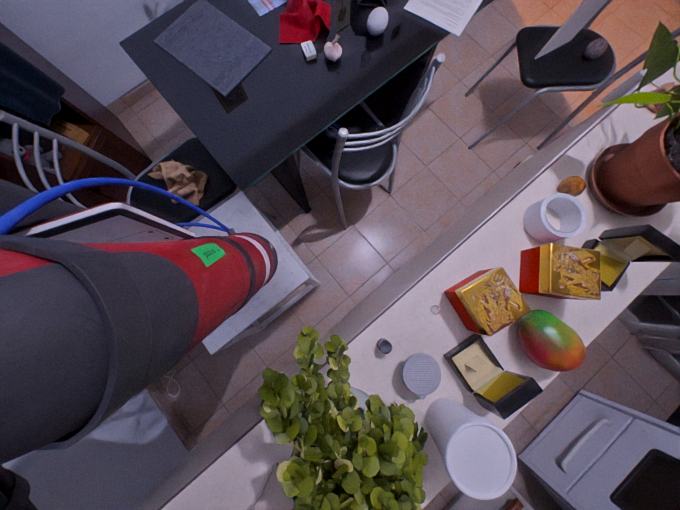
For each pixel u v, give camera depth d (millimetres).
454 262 545
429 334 521
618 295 533
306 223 1476
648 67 492
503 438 383
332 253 1447
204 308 195
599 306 530
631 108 604
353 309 1364
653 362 1349
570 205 525
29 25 1100
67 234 297
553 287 456
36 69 923
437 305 531
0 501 206
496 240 553
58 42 1193
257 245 382
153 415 1198
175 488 703
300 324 1383
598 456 1039
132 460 994
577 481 1024
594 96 1132
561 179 576
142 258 148
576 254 466
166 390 1330
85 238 318
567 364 436
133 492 925
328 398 386
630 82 773
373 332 522
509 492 1034
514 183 941
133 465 985
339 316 1390
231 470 481
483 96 1609
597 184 569
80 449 884
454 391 503
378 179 1049
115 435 1006
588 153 586
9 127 1148
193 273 186
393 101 1333
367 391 504
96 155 890
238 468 482
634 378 1336
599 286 457
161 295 148
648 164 459
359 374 509
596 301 531
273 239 843
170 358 162
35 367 93
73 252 116
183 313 165
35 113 961
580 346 438
